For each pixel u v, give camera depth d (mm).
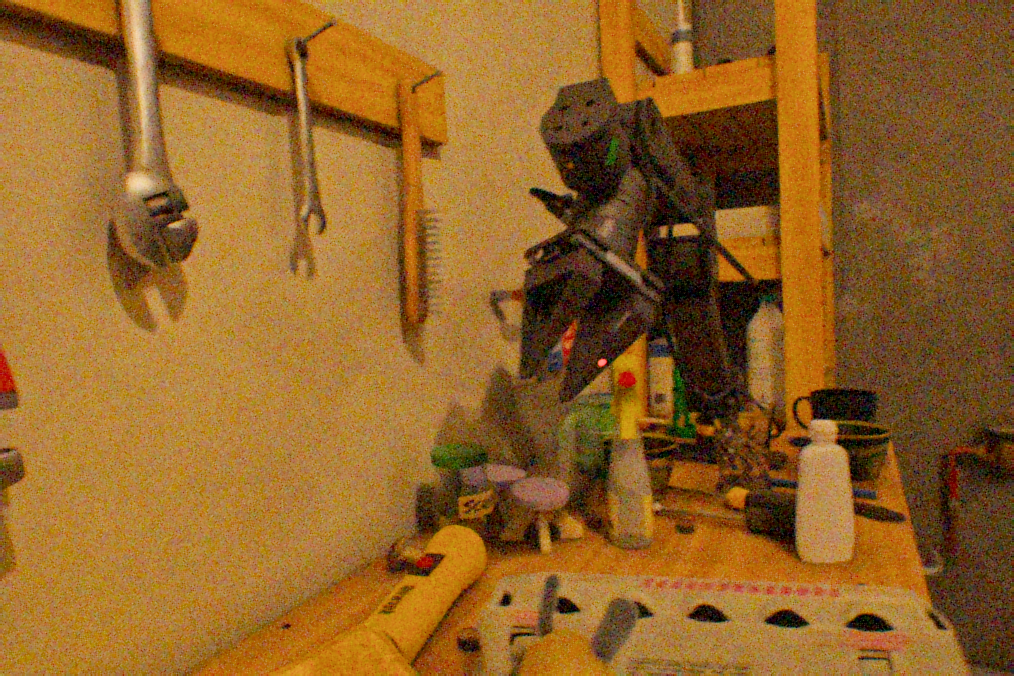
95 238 438
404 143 701
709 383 936
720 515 726
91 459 433
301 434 598
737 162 2024
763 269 1243
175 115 491
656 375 1383
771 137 1840
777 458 953
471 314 869
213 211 519
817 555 620
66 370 420
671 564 634
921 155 1870
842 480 617
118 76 454
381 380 701
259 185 560
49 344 411
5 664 387
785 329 1195
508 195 971
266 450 562
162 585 475
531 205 1041
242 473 539
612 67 1325
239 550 535
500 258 945
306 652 505
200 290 508
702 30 2143
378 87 676
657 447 868
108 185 446
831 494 615
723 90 1259
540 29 1085
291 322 589
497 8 951
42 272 408
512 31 993
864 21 1919
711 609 444
